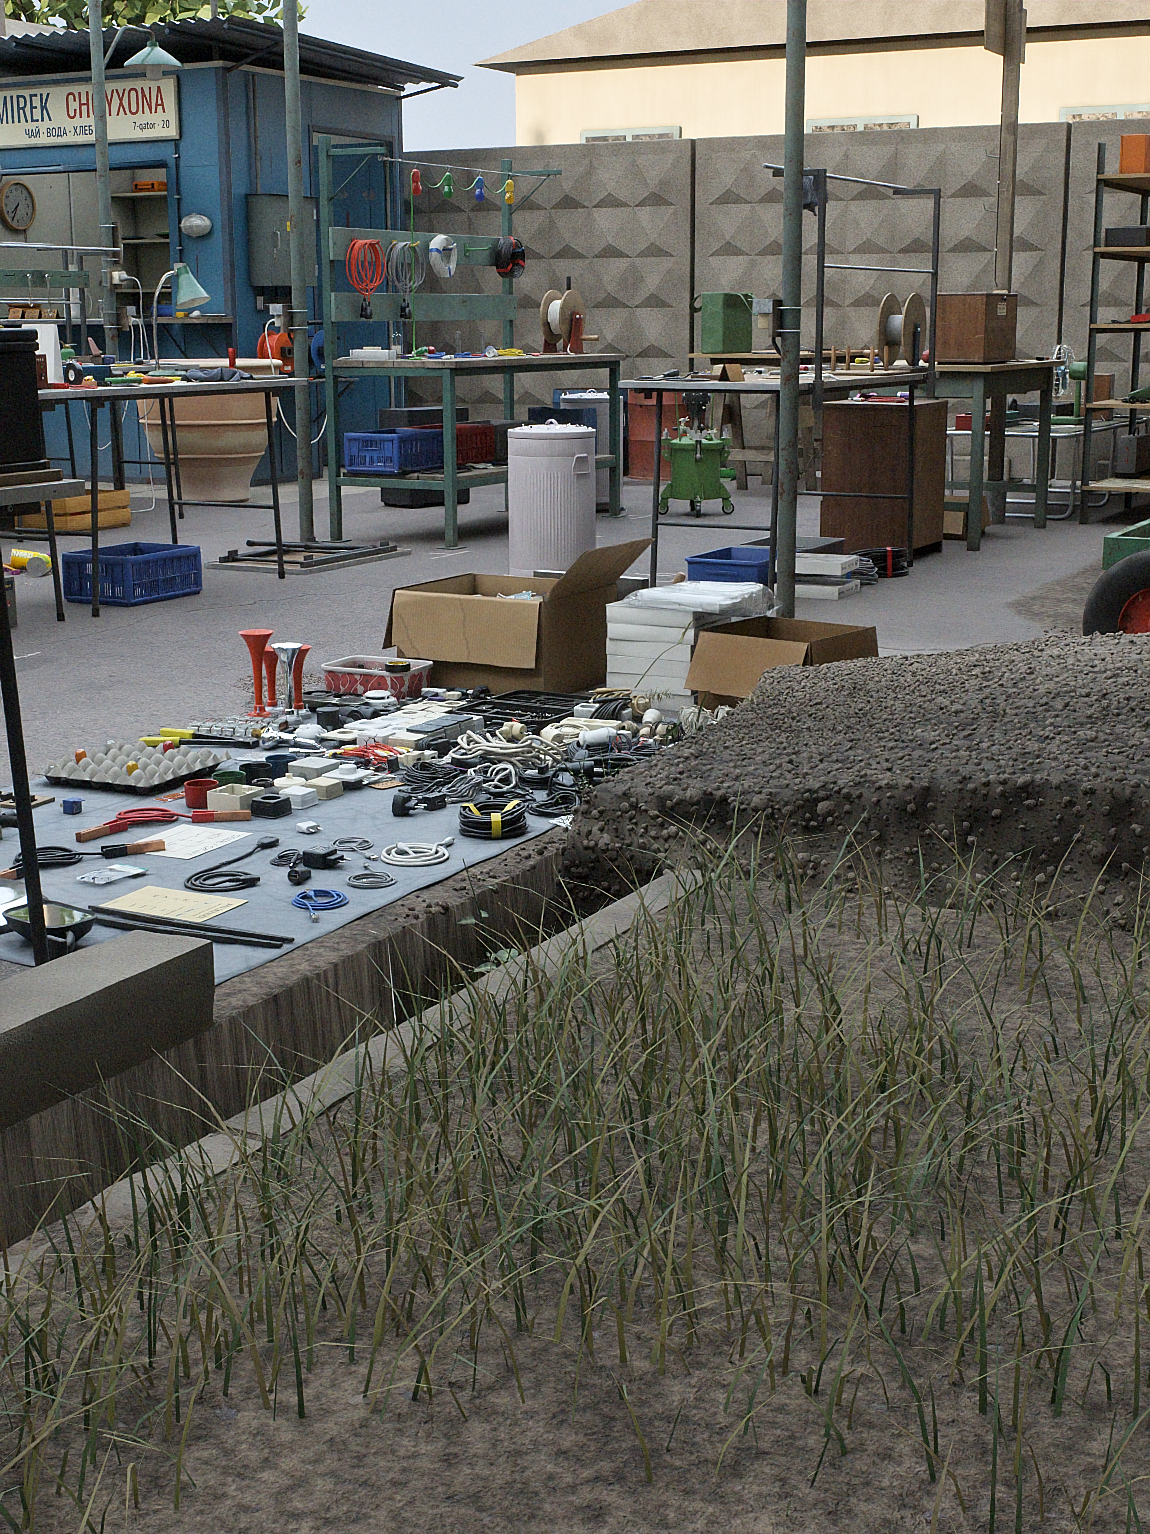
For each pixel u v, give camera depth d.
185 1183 1.765
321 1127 2.054
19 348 2.652
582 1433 1.485
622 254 12.366
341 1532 1.364
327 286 8.509
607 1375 1.566
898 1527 1.373
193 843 3.753
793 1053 2.223
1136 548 5.087
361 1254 1.670
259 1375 1.530
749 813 2.995
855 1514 1.384
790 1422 1.501
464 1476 1.431
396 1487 1.420
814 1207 1.861
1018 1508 1.334
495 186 12.669
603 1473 1.429
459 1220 1.831
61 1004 2.535
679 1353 1.567
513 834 3.792
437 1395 1.543
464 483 8.509
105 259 9.844
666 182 12.129
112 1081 2.622
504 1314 1.664
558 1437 1.479
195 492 10.487
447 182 8.754
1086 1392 1.517
